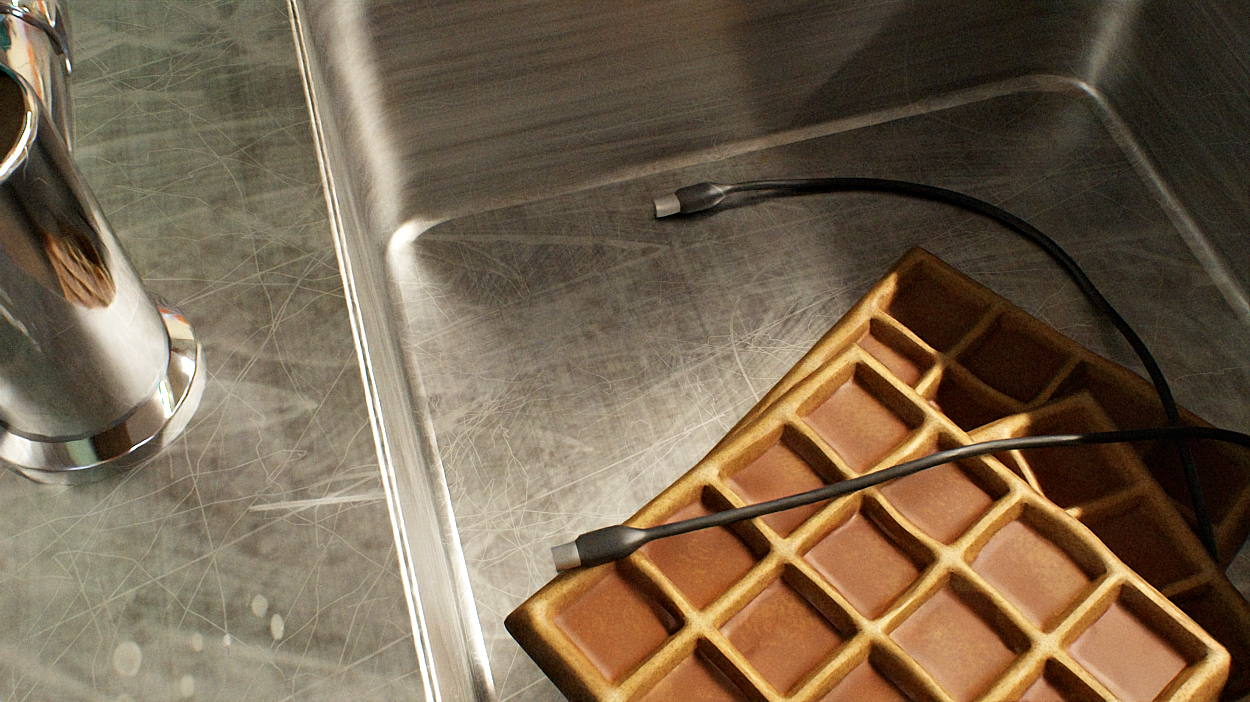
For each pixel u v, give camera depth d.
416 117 0.498
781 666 0.386
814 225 0.539
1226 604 0.407
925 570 0.400
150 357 0.272
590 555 0.391
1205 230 0.526
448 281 0.524
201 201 0.322
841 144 0.565
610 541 0.393
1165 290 0.517
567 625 0.394
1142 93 0.545
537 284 0.523
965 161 0.559
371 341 0.318
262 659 0.252
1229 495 0.451
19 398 0.254
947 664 0.385
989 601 0.392
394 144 0.504
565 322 0.511
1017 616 0.388
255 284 0.306
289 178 0.326
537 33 0.481
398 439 0.330
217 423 0.284
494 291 0.521
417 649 0.253
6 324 0.236
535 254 0.532
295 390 0.289
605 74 0.508
